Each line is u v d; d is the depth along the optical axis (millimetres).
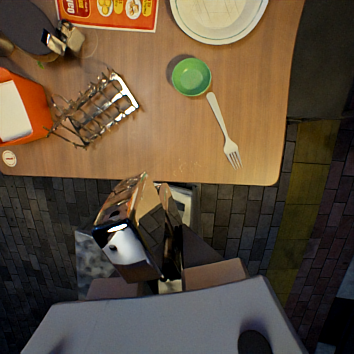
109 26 309
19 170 420
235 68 318
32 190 1301
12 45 329
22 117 326
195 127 359
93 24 309
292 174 1105
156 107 353
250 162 370
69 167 405
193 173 386
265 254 1295
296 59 525
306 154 1058
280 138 349
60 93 355
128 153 384
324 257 1271
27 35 274
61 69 340
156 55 321
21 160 411
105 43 319
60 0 303
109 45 320
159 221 67
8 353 2026
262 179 378
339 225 1180
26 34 273
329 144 1022
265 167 370
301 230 1213
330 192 1114
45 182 1268
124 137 375
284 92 322
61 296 1660
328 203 1138
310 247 1252
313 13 489
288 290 1392
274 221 1209
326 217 1170
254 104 335
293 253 1276
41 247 1480
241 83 325
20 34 270
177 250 86
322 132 1005
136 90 345
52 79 347
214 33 292
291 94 559
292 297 1416
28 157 407
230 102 338
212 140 363
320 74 531
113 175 402
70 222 1355
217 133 358
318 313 1451
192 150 372
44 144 393
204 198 1198
